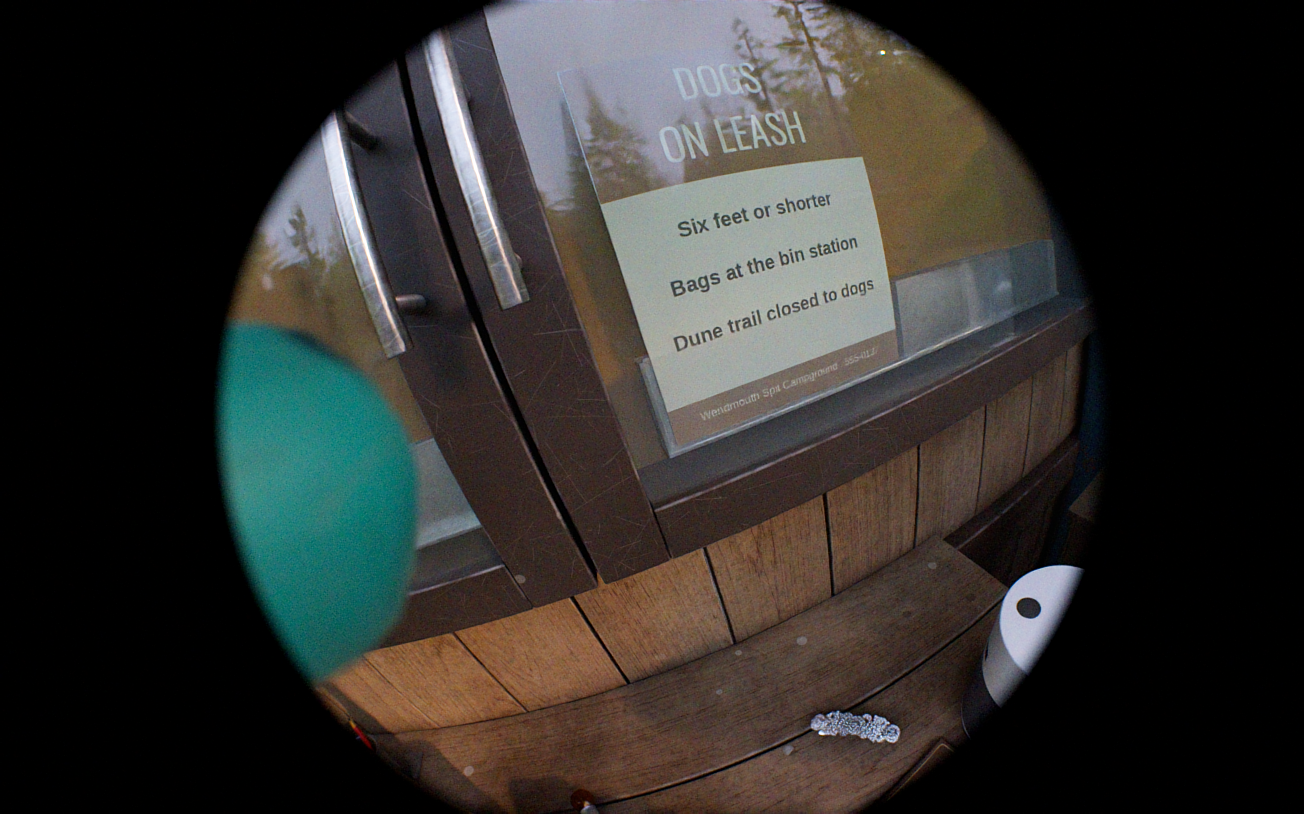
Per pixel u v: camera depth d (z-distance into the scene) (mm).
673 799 257
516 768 309
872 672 318
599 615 357
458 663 340
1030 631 174
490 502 198
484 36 126
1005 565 574
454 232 156
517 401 186
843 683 320
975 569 371
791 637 395
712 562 367
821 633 386
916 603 370
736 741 300
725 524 236
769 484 235
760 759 275
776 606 410
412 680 336
